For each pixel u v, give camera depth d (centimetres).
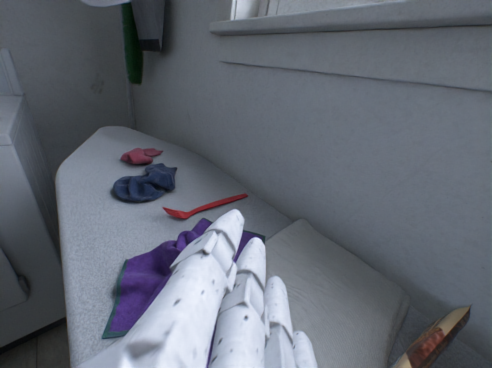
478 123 24.6
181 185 46.8
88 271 25.2
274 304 7.9
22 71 99.8
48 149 119.5
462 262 28.2
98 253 27.6
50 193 92.6
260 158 54.6
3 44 92.6
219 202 41.9
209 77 64.8
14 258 64.7
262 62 46.0
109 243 29.4
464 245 27.7
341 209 40.1
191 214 37.6
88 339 19.2
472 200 26.3
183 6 68.0
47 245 69.2
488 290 26.8
